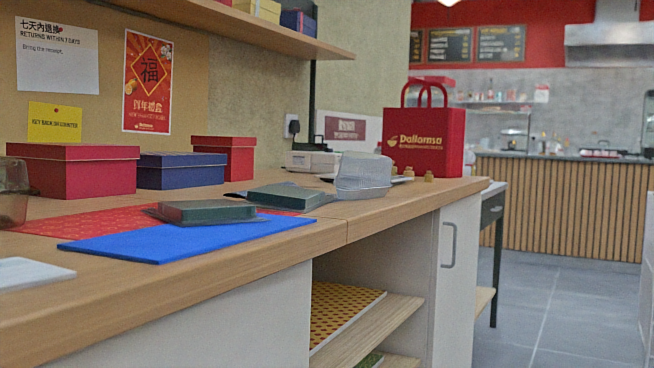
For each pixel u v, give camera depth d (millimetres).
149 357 501
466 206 1721
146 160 1142
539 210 4770
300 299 760
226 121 1737
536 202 4788
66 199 935
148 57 1402
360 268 1525
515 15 7027
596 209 4596
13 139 1090
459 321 1743
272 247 640
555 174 4702
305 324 779
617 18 6204
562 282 4224
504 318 3318
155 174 1140
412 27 7582
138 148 1059
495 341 2934
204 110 1617
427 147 1810
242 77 1798
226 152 1381
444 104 1894
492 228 4943
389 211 1001
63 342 390
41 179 962
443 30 7389
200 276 524
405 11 3214
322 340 1090
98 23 1256
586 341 2971
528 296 3809
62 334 389
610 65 6575
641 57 6436
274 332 702
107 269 490
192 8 1311
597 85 6680
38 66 1127
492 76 7178
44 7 1131
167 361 524
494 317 3133
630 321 3333
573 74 6782
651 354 2810
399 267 1479
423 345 1464
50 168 950
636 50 6453
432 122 1796
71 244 565
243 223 735
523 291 3933
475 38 7246
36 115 1131
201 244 589
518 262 4878
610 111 6638
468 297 1850
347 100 2557
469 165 2675
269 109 1958
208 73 1641
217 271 548
